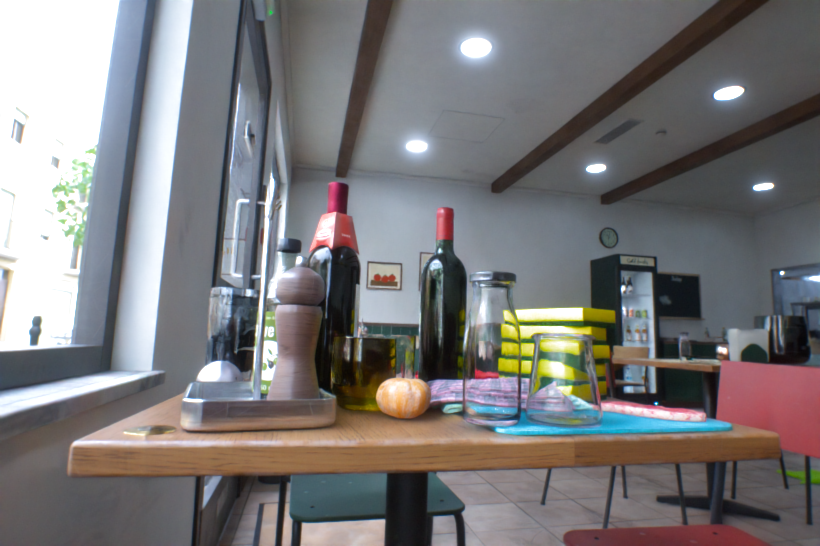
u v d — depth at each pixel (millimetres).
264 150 2666
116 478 781
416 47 3447
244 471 383
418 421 510
